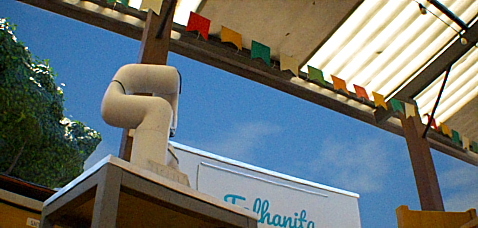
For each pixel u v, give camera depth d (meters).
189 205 0.657
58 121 9.313
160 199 0.618
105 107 0.872
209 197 0.698
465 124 3.977
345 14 2.794
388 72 3.323
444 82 2.924
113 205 0.545
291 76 3.305
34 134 8.199
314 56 3.150
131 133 1.716
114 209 0.543
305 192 4.891
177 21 2.856
